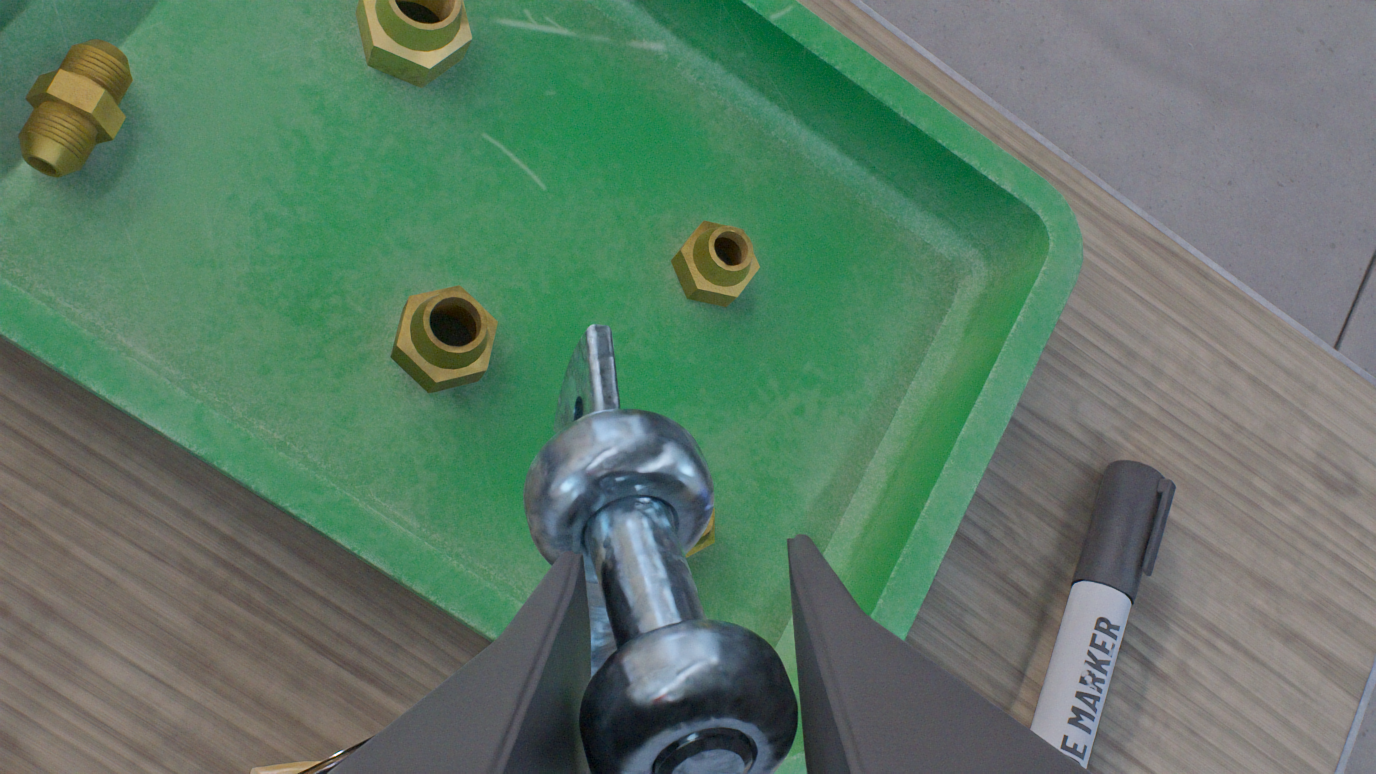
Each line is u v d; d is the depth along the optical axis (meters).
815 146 0.486
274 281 0.421
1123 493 0.476
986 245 0.490
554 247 0.450
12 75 0.414
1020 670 0.467
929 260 0.490
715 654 0.187
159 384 0.374
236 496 0.407
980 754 0.149
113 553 0.394
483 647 0.417
